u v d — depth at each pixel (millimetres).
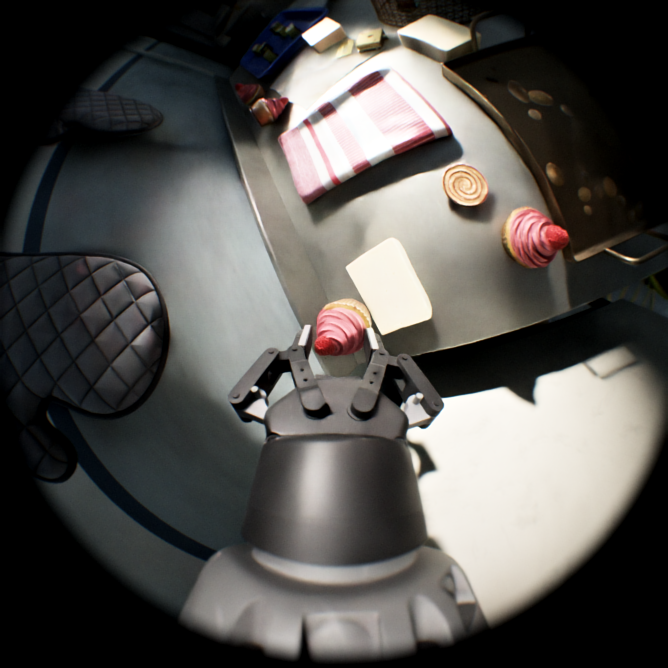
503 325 150
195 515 54
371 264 191
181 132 112
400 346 241
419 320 184
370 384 97
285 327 250
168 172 115
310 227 248
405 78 69
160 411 90
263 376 106
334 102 121
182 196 142
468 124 77
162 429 84
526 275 116
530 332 261
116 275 54
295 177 202
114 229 66
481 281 153
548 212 71
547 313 107
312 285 258
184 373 126
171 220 132
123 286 60
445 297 185
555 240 51
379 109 109
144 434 66
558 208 53
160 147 89
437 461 159
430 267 183
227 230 203
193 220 159
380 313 207
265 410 86
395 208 177
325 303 270
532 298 118
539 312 115
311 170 193
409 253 191
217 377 155
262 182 222
